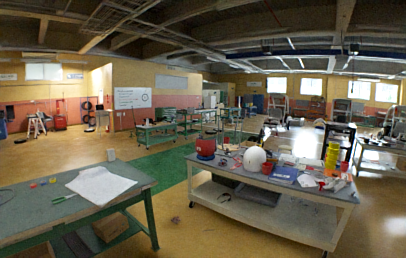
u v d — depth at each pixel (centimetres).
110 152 153.9
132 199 113.8
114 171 134.2
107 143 479.2
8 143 387.1
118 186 110.4
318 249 128.2
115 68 588.0
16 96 504.2
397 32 291.7
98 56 797.9
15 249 49.2
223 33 656.7
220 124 876.3
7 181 193.7
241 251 138.9
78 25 570.9
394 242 106.5
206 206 192.5
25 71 521.8
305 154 419.6
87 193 95.9
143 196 121.9
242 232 165.4
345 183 118.5
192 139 565.2
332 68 913.2
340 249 121.3
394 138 429.7
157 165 343.9
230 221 184.5
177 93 875.6
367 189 220.0
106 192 100.8
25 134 519.2
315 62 1066.2
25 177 221.0
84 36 649.9
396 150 217.4
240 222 182.2
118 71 600.5
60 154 355.1
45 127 567.6
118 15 362.5
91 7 389.9
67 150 388.8
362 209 173.9
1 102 453.3
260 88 1501.0
